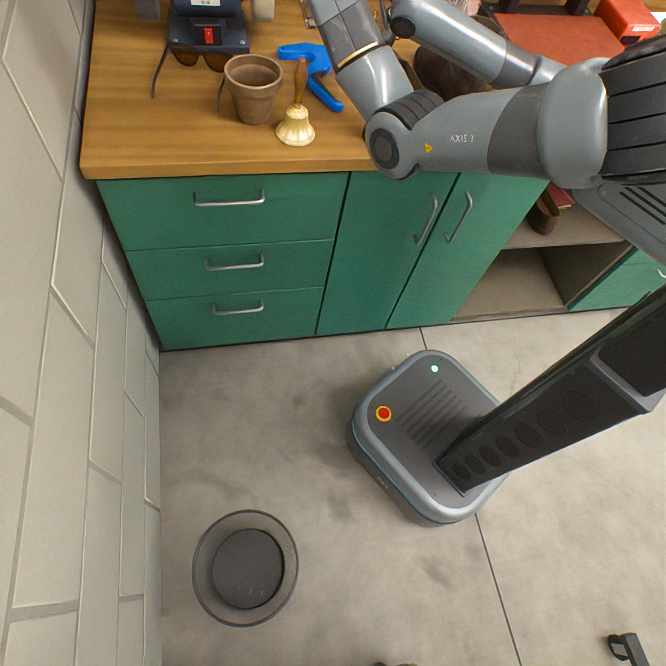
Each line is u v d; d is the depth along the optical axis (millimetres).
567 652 1351
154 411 1459
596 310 1984
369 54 548
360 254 1264
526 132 418
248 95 867
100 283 995
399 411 1383
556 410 816
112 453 959
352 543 1423
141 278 1192
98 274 983
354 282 1385
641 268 1619
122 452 1044
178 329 1452
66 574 672
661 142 335
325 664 1266
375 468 1414
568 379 754
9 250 593
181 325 1434
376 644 1303
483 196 1134
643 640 1391
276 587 1338
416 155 544
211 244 1123
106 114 917
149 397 1403
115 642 862
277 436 1556
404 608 1354
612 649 1353
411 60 1138
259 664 1248
